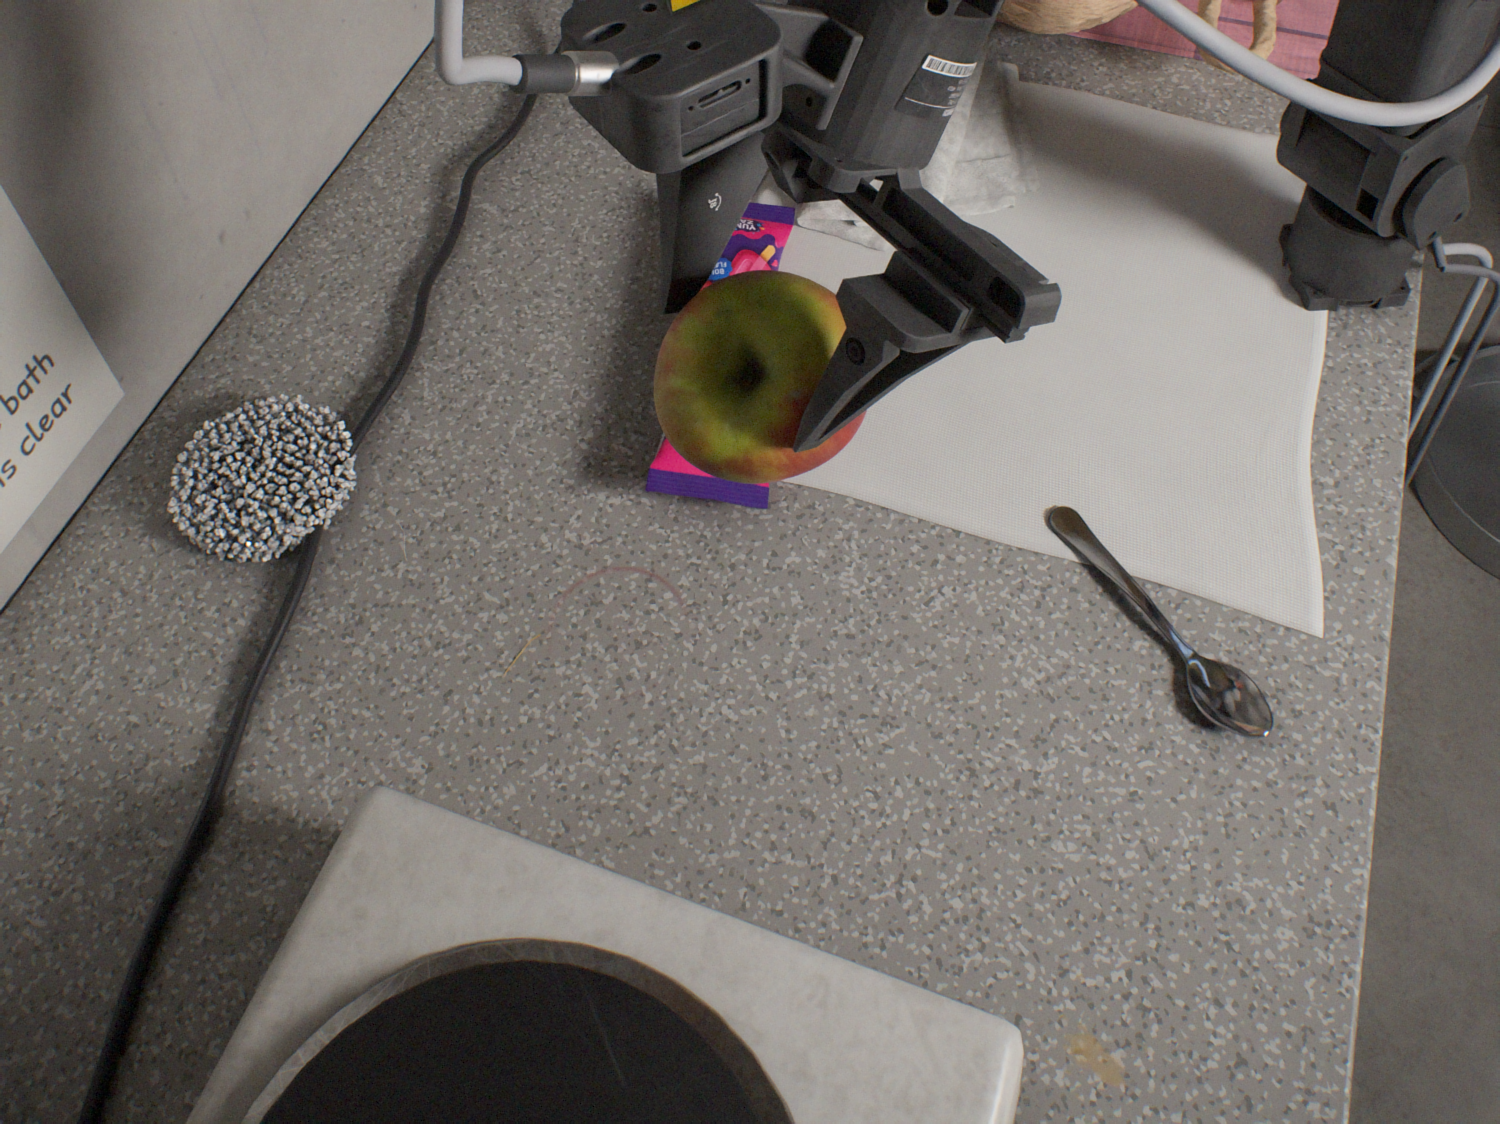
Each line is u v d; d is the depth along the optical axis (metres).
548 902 0.529
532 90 0.354
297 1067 0.493
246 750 0.656
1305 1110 0.540
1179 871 0.599
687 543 0.713
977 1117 0.476
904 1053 0.490
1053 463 0.731
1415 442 1.763
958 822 0.617
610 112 0.375
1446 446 1.786
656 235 0.849
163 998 0.588
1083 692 0.652
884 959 0.583
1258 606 0.673
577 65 0.360
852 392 0.448
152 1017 0.584
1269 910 0.587
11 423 0.688
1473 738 1.551
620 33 0.377
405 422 0.771
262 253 0.852
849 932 0.590
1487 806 1.504
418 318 0.804
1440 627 1.636
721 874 0.608
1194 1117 0.541
